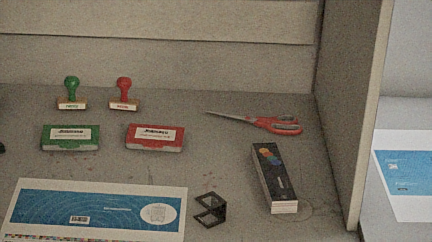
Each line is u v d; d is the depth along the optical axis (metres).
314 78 2.211
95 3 2.047
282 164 1.864
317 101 2.107
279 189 1.791
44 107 2.055
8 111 2.032
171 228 1.716
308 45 2.168
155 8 2.056
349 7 1.771
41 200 1.766
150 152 1.927
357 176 1.674
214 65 2.187
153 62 2.178
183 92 2.145
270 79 2.209
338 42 1.873
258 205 1.792
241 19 2.075
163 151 1.932
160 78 2.200
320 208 1.795
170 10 2.060
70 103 2.039
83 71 2.185
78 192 1.794
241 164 1.908
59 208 1.748
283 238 1.710
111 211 1.749
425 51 2.081
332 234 1.728
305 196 1.825
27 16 2.057
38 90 2.116
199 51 2.168
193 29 2.084
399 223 1.727
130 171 1.864
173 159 1.909
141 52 2.165
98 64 2.177
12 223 1.702
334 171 1.871
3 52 2.155
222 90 2.220
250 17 2.074
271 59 2.183
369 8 1.596
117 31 2.081
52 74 2.186
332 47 1.939
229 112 2.081
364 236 1.689
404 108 2.090
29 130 1.972
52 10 2.052
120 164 1.883
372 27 1.567
